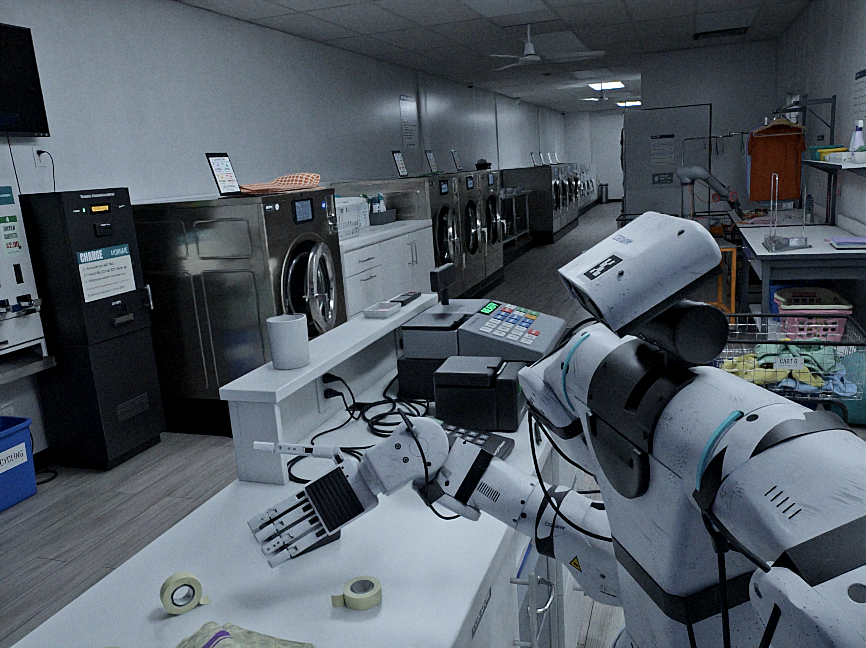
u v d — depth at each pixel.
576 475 2.028
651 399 0.537
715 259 0.499
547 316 2.022
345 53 7.441
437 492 0.957
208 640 0.858
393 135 8.690
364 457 0.957
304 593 1.025
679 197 9.626
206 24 5.272
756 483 0.426
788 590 0.372
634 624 0.657
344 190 6.558
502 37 7.357
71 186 4.118
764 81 8.973
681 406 0.510
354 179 7.160
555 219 12.567
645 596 0.612
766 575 0.393
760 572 0.402
